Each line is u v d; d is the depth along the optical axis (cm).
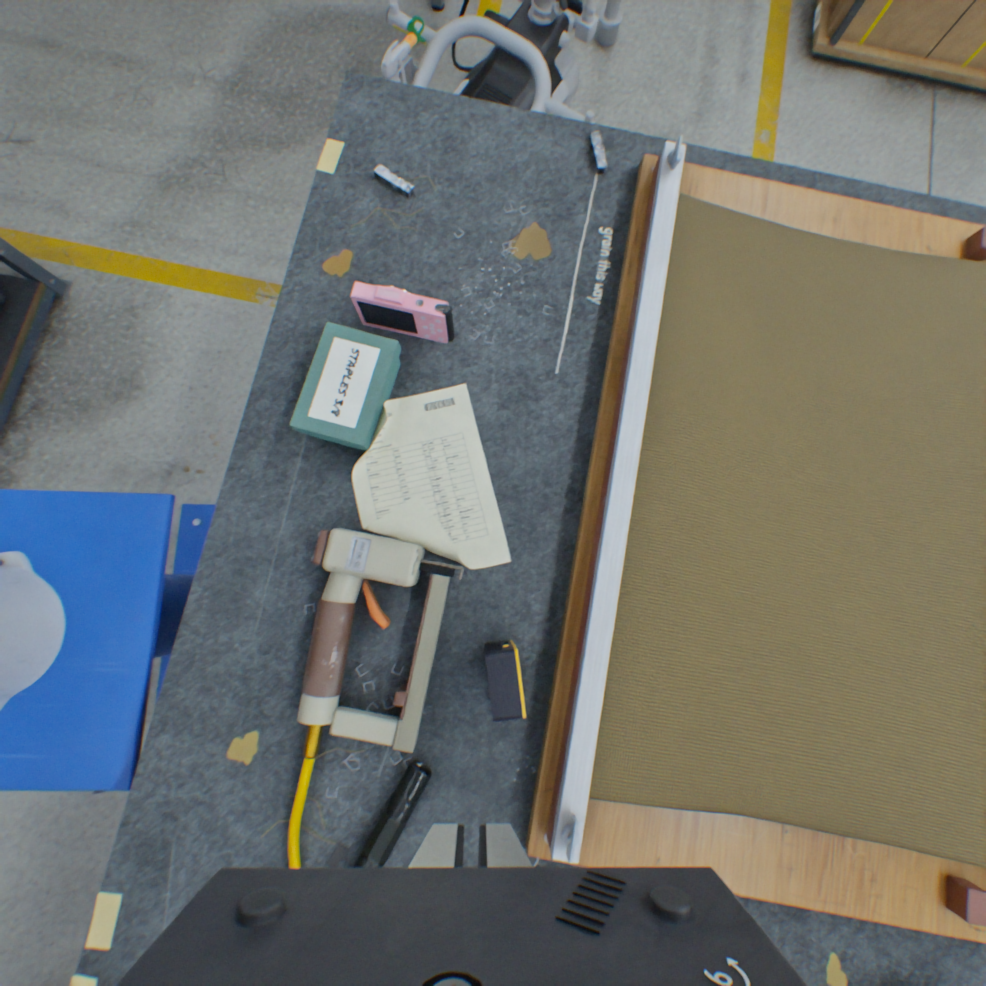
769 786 48.6
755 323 57.7
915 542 55.3
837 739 49.4
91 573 60.7
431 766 51.5
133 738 57.9
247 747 50.9
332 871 8.2
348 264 60.5
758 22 177.4
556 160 64.5
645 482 52.9
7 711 57.7
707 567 52.2
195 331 147.7
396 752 51.6
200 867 48.9
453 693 52.8
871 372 58.1
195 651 52.3
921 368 58.1
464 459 57.1
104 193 153.8
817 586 54.2
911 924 49.4
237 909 7.2
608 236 62.9
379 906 7.4
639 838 49.5
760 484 55.4
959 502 55.5
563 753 48.5
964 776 49.3
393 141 63.8
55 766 57.0
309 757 49.3
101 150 156.3
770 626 52.7
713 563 52.5
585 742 46.8
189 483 140.1
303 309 59.3
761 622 52.7
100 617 59.9
